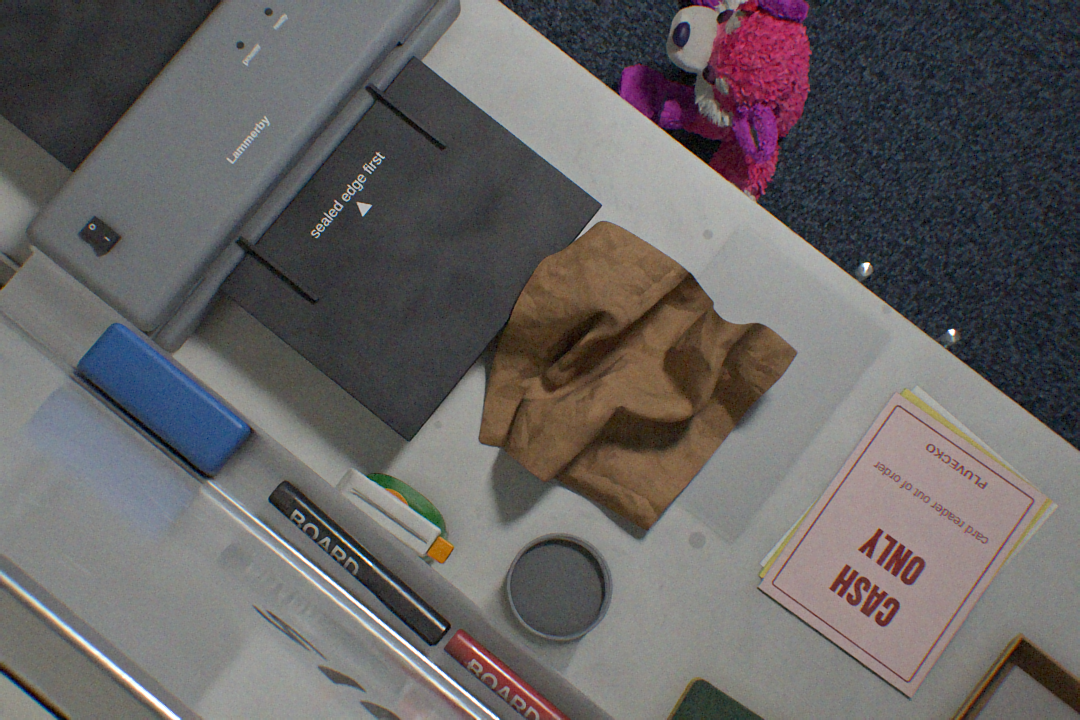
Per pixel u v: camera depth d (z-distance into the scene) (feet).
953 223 7.744
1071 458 5.151
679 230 5.238
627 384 5.025
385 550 3.963
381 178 5.091
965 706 4.966
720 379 5.106
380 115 5.115
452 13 5.198
